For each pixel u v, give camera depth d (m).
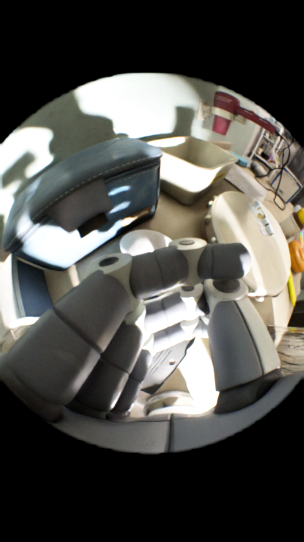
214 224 0.140
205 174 0.131
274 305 0.148
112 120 0.119
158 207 0.208
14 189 0.095
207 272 0.052
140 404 0.102
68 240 0.122
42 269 0.169
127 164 0.085
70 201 0.080
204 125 0.211
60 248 0.123
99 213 0.113
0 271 0.085
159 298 0.072
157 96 0.081
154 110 0.126
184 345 0.113
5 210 0.102
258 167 0.267
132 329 0.052
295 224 0.138
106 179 0.089
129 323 0.053
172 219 0.199
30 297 0.108
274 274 0.117
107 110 0.088
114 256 0.055
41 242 0.095
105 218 0.111
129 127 0.154
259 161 0.498
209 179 0.153
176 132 0.218
